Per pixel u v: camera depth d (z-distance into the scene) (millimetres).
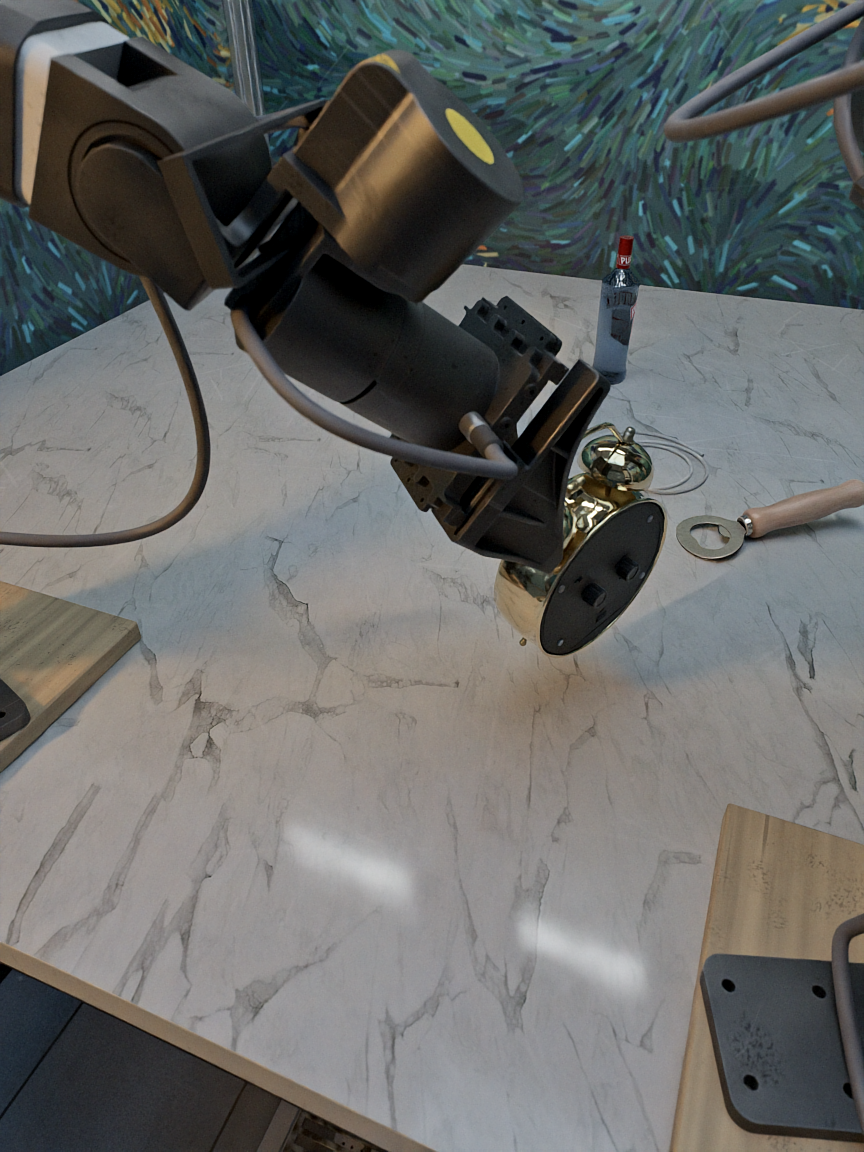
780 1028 373
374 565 689
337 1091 379
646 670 588
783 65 1009
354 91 283
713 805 498
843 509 746
